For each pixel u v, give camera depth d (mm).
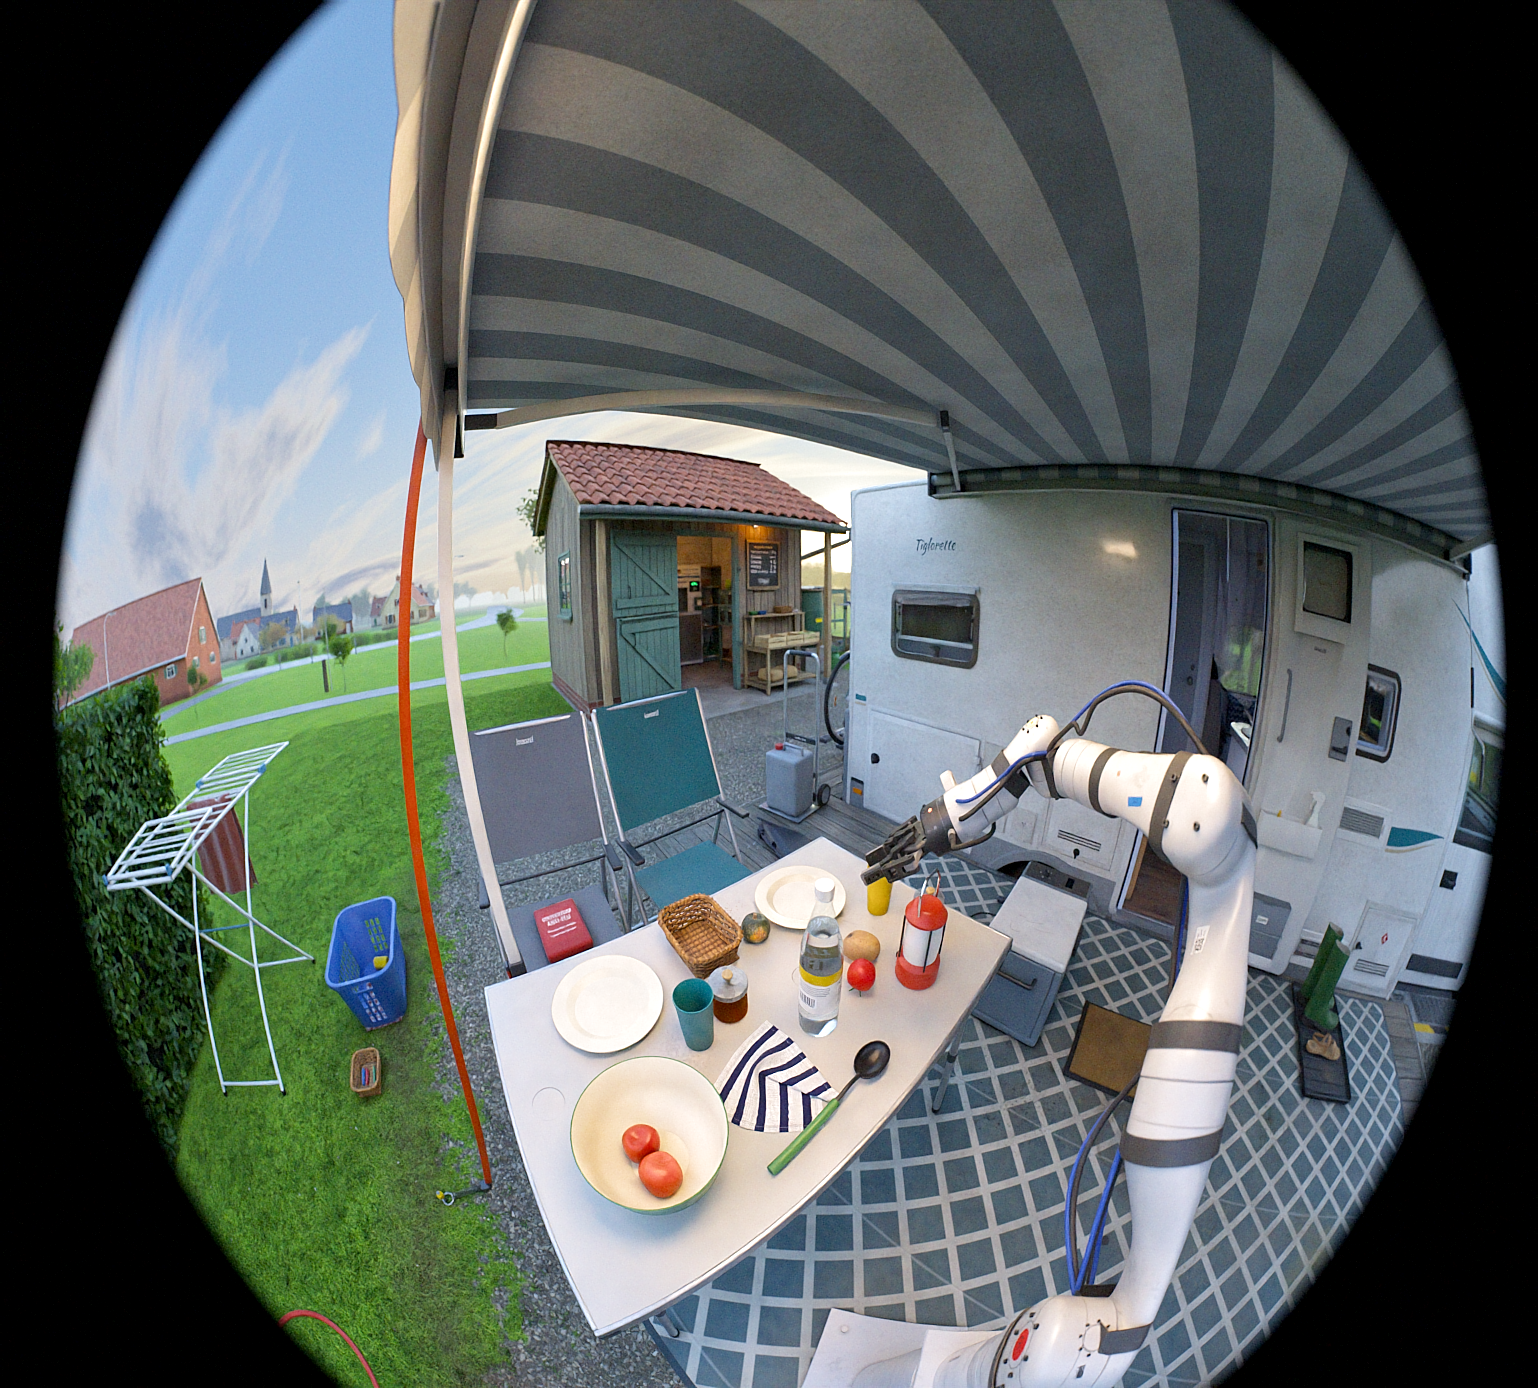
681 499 4747
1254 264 148
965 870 2314
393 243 138
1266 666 1006
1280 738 905
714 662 8916
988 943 869
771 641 6185
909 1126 1002
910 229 409
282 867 1460
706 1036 652
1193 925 227
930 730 2595
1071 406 909
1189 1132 109
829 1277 578
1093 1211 517
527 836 1298
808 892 1111
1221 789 206
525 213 310
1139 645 1556
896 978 815
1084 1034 1121
